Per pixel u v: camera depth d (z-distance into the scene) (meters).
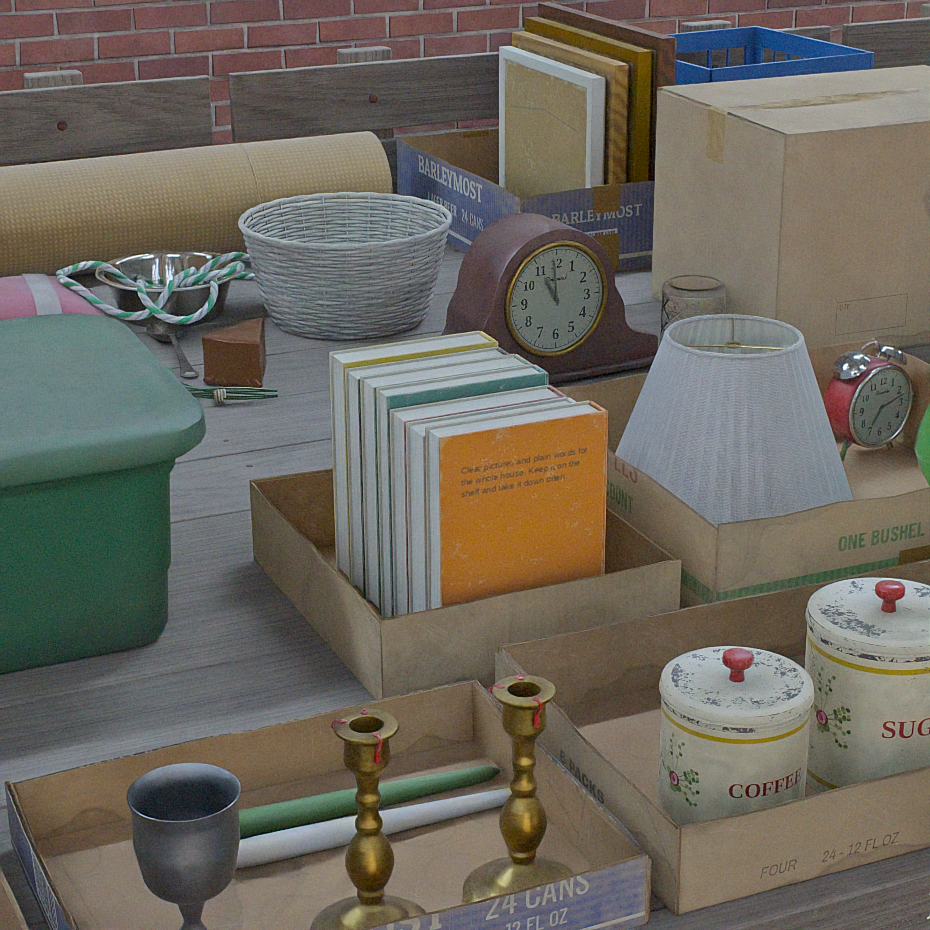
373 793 1.340
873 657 1.493
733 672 1.470
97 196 2.930
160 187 2.967
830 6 5.909
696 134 2.689
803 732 1.458
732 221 2.630
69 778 1.500
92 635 1.788
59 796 1.502
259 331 2.513
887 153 2.539
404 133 5.471
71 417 1.752
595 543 1.767
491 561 1.726
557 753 1.564
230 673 1.773
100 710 1.709
